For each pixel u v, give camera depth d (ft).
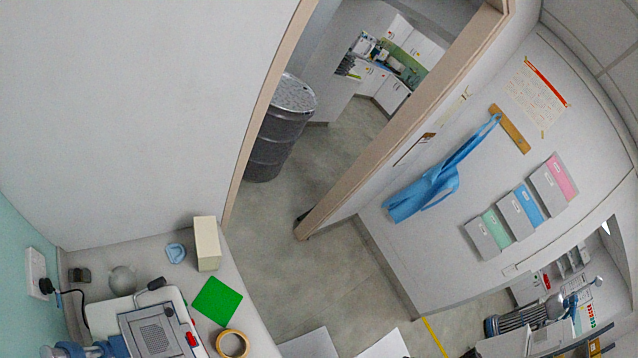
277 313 4.385
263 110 1.385
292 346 3.943
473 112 3.998
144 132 0.978
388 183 5.872
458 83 2.590
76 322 0.772
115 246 1.509
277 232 5.831
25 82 0.260
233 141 1.488
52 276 0.727
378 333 5.041
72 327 0.674
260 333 1.773
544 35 2.161
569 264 6.728
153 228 1.749
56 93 0.442
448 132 4.561
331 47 6.450
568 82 2.063
